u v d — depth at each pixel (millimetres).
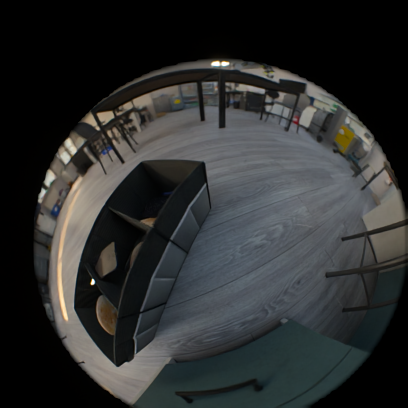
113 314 194
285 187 446
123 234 295
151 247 174
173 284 321
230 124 812
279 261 341
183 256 325
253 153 542
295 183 461
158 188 374
